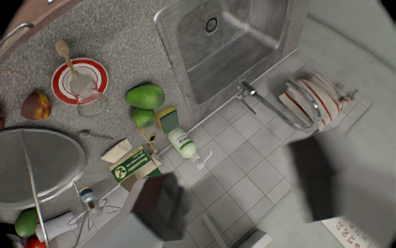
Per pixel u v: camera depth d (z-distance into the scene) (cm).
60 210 64.2
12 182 42.2
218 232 65.9
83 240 70.8
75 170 55.3
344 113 77.2
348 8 84.6
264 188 69.9
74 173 55.4
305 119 74.1
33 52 28.9
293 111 76.2
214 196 71.4
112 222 5.5
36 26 28.6
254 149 76.8
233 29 82.1
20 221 47.6
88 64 36.3
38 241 61.3
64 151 47.8
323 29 100.7
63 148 46.9
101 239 5.0
